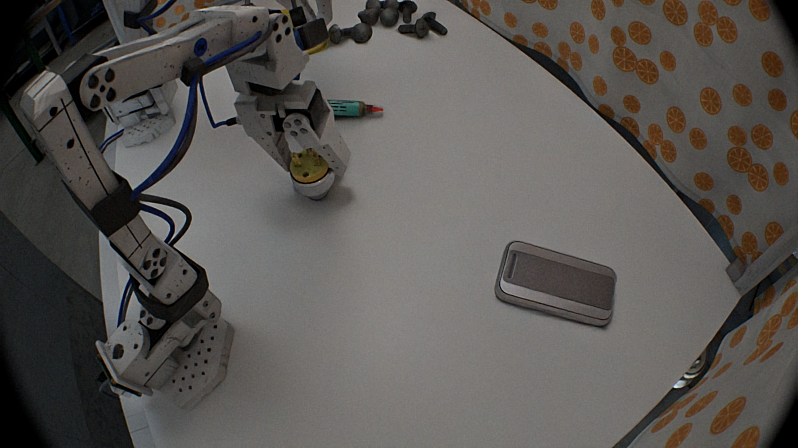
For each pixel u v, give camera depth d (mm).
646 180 391
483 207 376
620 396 268
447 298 327
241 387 285
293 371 294
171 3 295
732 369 208
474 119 443
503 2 509
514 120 442
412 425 270
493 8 536
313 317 320
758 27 192
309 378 291
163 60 160
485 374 290
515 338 305
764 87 222
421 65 505
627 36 353
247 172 410
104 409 714
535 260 330
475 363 295
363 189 392
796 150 213
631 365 282
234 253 355
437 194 386
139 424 258
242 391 283
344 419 273
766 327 202
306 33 302
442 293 330
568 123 440
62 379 594
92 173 144
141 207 176
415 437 264
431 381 289
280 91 283
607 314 299
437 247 354
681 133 349
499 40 543
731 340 258
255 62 254
